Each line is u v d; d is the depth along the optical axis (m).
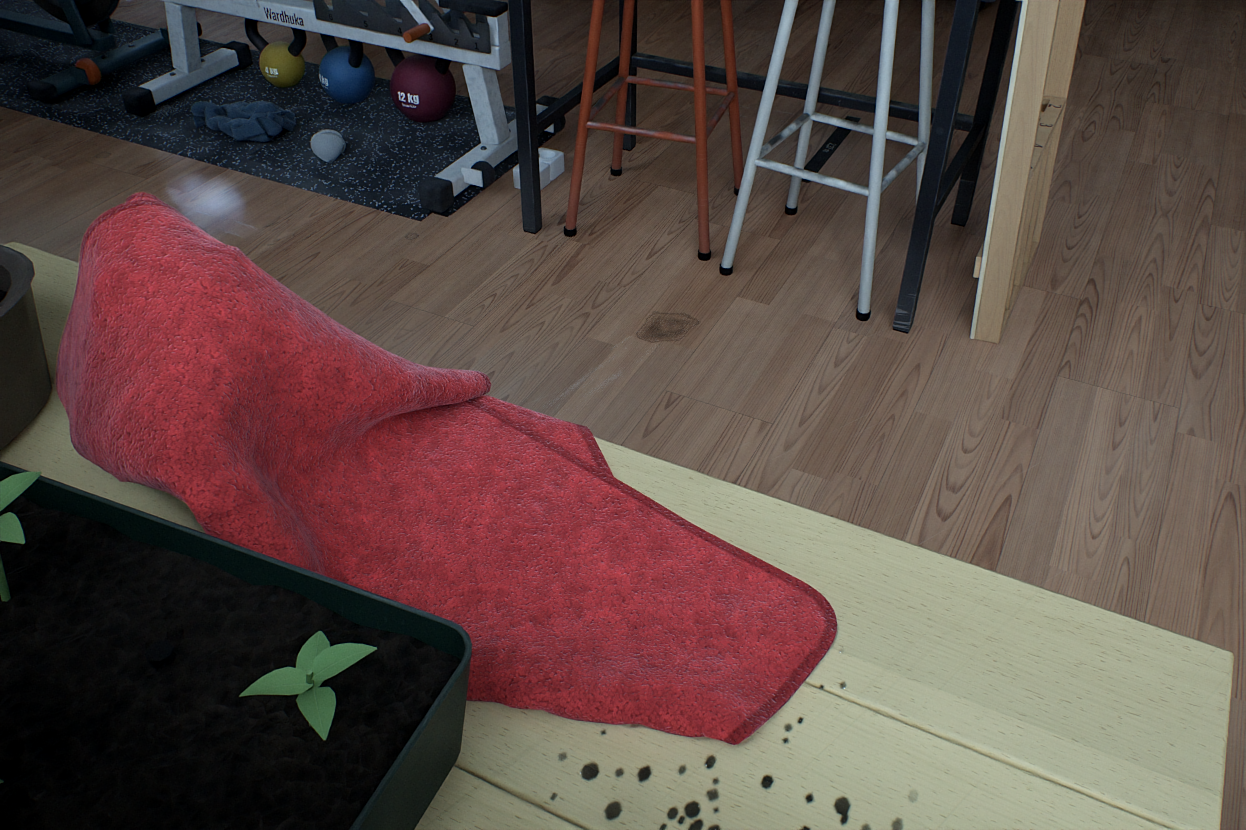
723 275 2.048
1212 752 0.332
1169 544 1.498
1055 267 2.070
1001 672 0.355
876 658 0.359
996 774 0.326
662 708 0.331
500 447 0.437
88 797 0.275
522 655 0.350
